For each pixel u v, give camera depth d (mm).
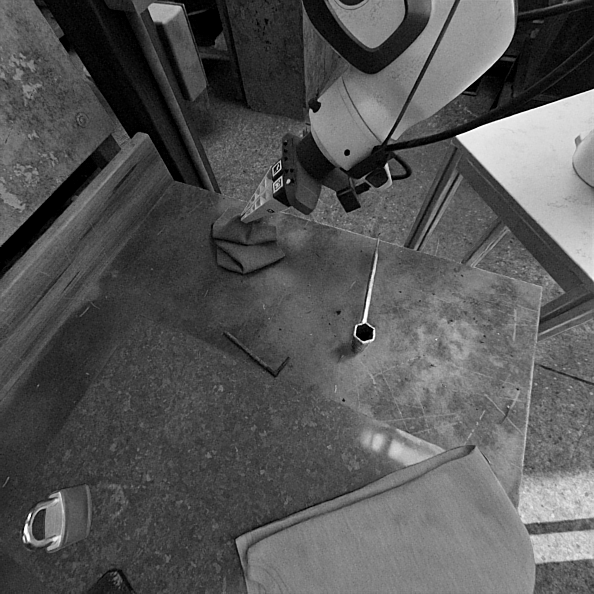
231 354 411
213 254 487
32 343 423
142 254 501
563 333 1207
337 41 249
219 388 390
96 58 427
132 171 479
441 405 359
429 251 1430
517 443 335
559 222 479
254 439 359
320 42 1736
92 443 374
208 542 319
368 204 1589
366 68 257
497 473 325
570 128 567
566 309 494
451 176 637
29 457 376
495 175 534
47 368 426
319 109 307
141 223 532
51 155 386
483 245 1086
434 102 271
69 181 575
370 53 243
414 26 229
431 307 414
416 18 225
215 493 339
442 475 313
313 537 299
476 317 402
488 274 428
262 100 1940
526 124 582
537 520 960
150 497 343
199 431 369
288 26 1514
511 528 289
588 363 1150
